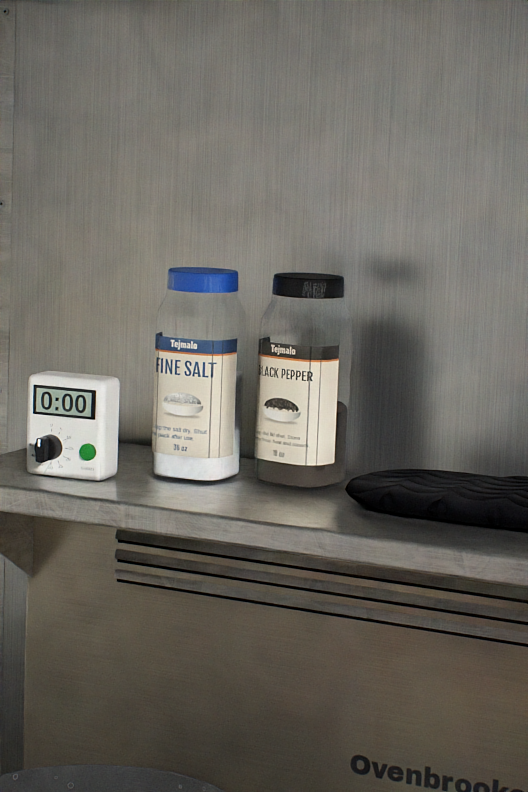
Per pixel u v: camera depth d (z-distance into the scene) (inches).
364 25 77.34
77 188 83.73
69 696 82.00
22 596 87.24
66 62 83.28
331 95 78.27
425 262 77.35
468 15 75.48
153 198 82.22
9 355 86.13
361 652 76.01
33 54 83.93
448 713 74.73
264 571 77.43
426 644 74.80
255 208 80.25
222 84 80.27
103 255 83.55
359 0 77.32
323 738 77.13
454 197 76.54
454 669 74.42
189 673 79.40
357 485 71.74
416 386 78.09
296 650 77.21
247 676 78.28
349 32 77.65
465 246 76.57
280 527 68.57
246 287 80.82
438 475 72.91
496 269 76.13
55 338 85.03
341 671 76.47
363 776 76.56
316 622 76.70
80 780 79.57
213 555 78.31
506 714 73.72
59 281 84.62
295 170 79.30
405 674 75.31
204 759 79.55
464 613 73.98
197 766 79.73
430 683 74.91
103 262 83.59
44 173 84.35
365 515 70.50
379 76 77.31
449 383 77.48
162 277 82.45
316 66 78.41
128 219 82.84
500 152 75.54
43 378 74.80
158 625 79.78
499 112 75.38
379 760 76.19
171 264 82.20
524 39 74.64
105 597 80.71
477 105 75.72
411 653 75.11
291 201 79.53
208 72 80.48
